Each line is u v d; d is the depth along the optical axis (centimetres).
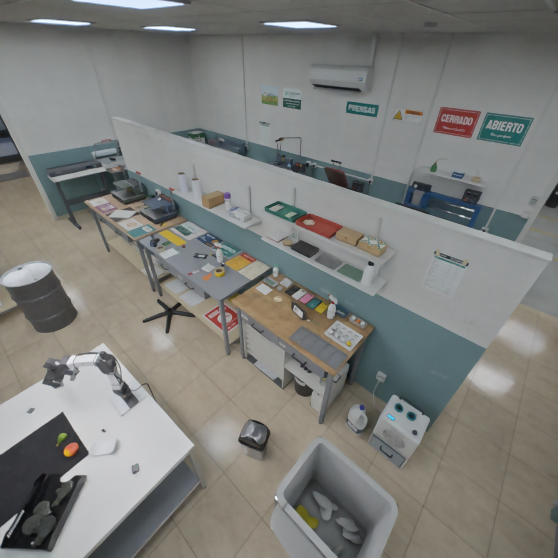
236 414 277.7
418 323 222.6
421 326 222.0
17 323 360.0
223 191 315.9
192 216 387.6
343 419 276.8
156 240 348.4
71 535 149.9
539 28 254.5
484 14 188.3
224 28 393.5
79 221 572.2
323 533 191.5
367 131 447.0
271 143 585.3
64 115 514.2
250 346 315.4
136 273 446.0
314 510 201.0
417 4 160.5
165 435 189.7
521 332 372.1
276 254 302.7
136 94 584.6
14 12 285.4
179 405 283.2
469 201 382.2
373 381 288.7
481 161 368.1
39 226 552.1
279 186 256.6
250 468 242.2
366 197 209.2
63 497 159.9
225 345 321.0
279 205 259.3
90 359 179.0
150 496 206.6
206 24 341.3
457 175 376.1
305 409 283.5
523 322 386.5
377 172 465.2
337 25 285.7
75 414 198.9
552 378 319.4
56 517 155.0
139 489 166.3
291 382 306.3
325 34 425.3
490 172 367.0
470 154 372.6
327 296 278.6
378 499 165.9
